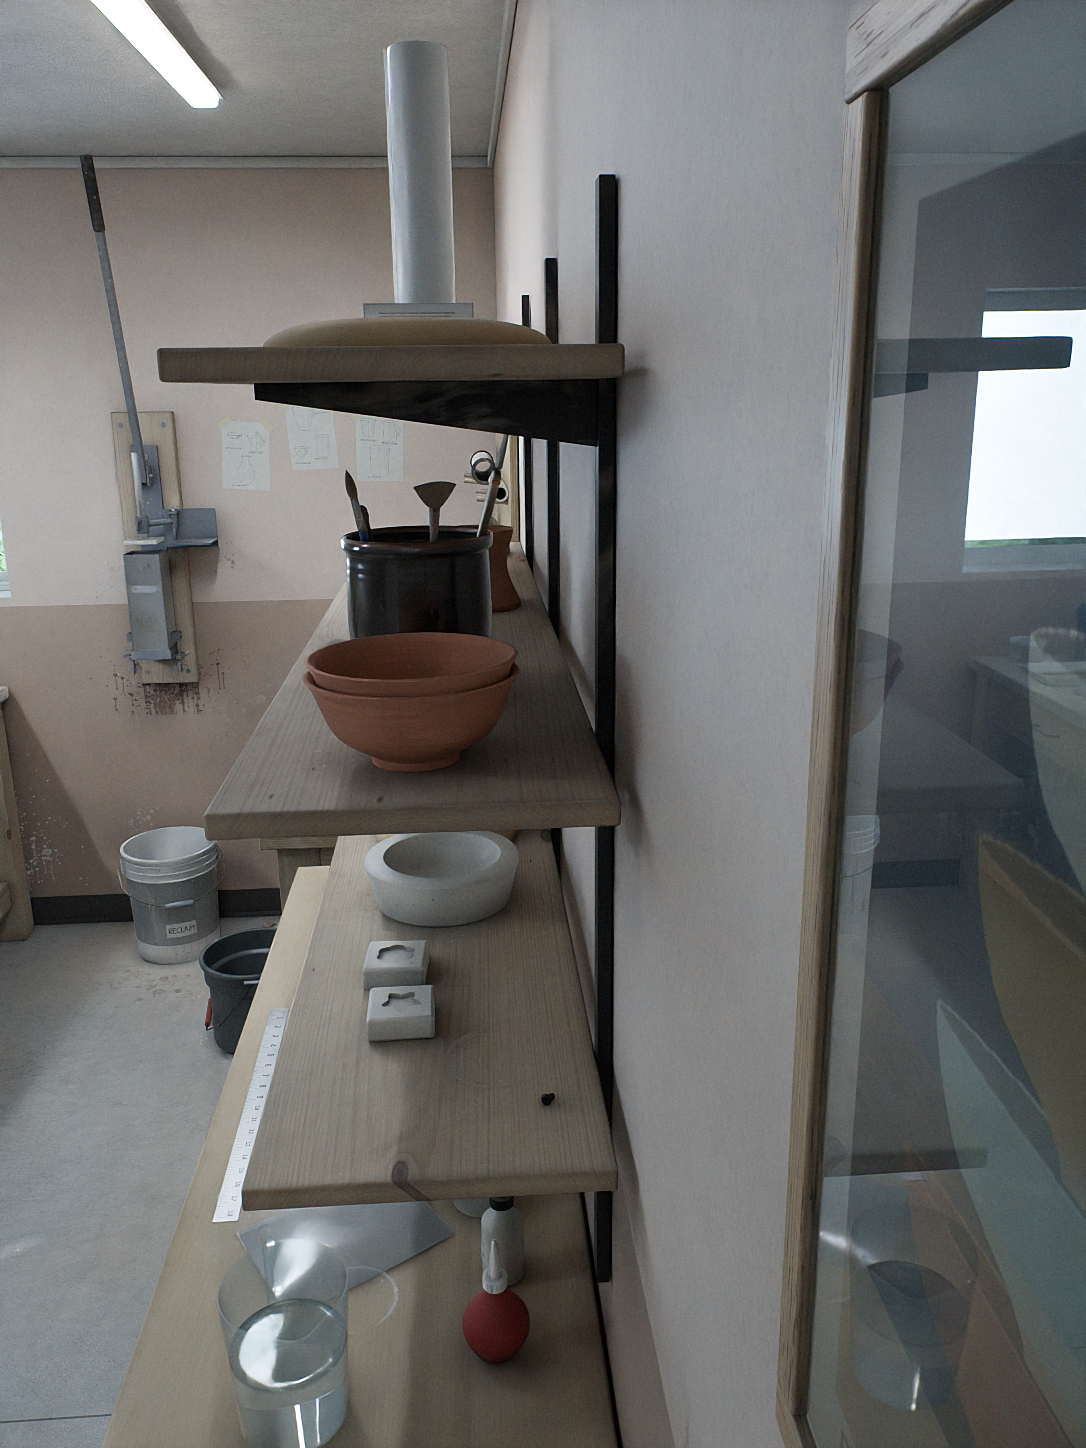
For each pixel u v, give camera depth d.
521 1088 0.976
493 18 2.140
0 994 3.524
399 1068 1.007
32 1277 2.393
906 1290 0.290
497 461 0.999
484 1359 1.110
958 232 0.240
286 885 2.408
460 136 3.134
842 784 0.324
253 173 3.384
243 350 0.693
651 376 0.701
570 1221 1.305
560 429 0.872
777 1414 0.404
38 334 3.465
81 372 3.503
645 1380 0.867
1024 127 0.211
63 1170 2.721
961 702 0.246
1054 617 0.206
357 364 0.699
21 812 3.876
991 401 0.227
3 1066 3.146
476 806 0.785
